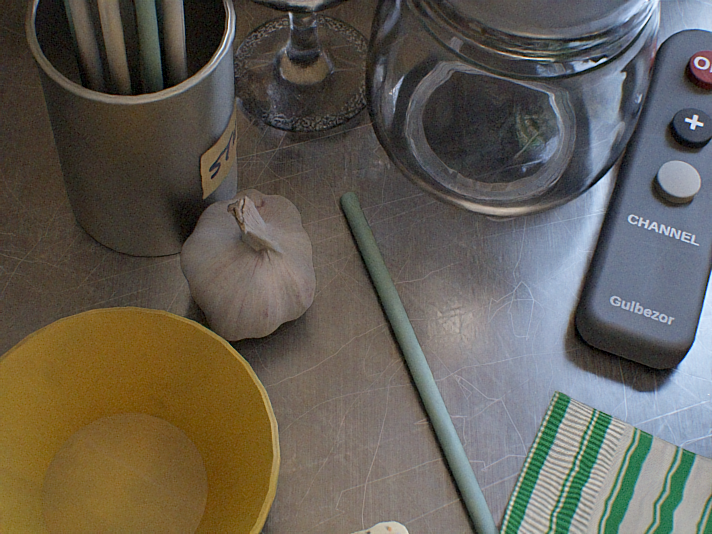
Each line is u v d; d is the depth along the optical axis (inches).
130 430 20.03
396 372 20.94
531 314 21.60
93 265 21.60
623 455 20.35
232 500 18.86
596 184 22.97
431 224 22.37
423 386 20.53
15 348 19.04
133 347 19.67
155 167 19.53
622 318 20.76
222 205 20.39
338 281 21.71
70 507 19.38
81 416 19.94
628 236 21.53
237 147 22.94
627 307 20.85
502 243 22.26
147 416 20.16
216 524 18.86
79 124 18.86
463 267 21.98
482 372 21.02
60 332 19.28
